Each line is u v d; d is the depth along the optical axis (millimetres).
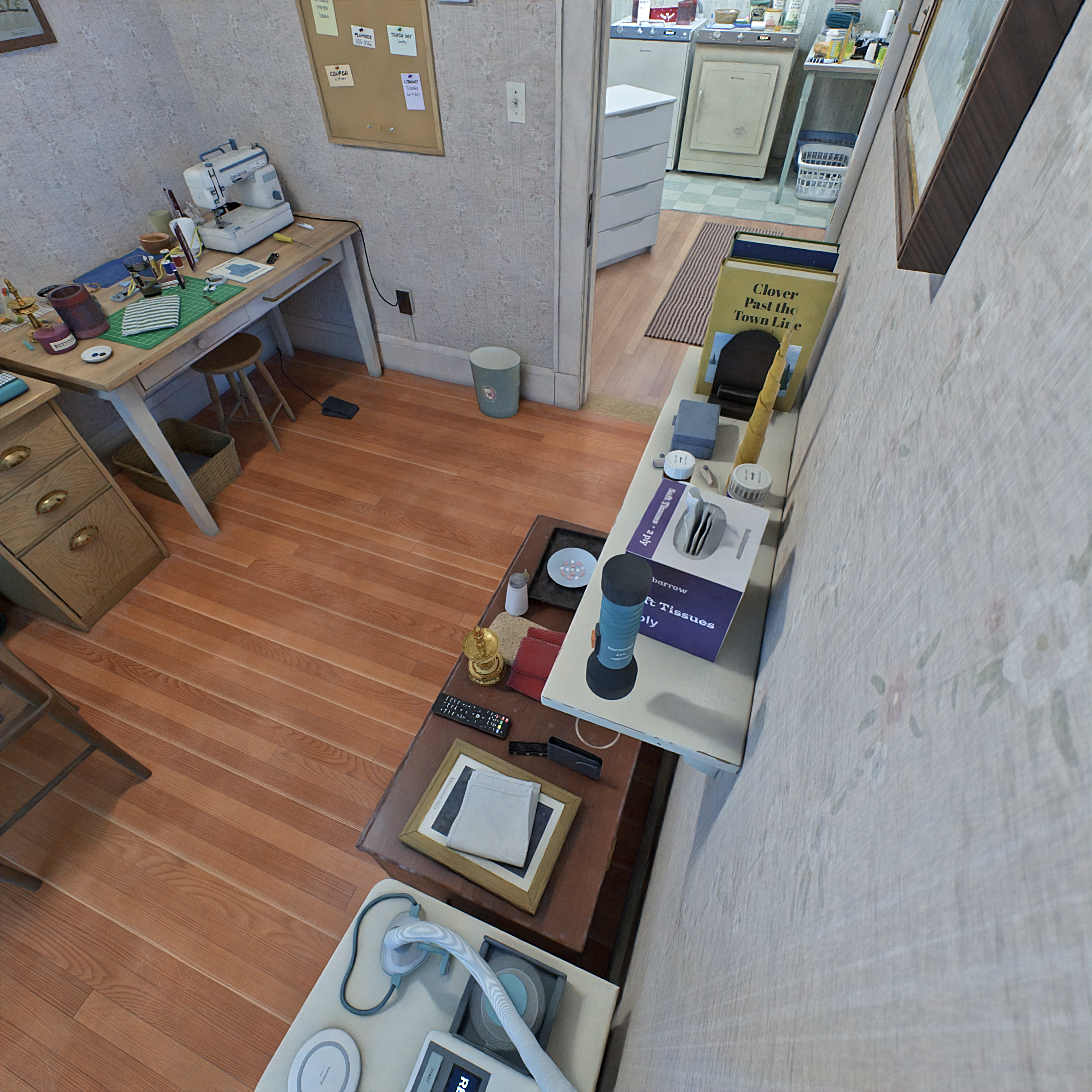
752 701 581
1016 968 134
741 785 515
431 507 2386
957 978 153
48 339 1766
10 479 1644
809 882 281
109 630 2003
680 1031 475
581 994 825
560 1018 807
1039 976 127
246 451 2639
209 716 1788
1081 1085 109
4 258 1984
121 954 1388
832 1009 219
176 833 1566
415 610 2044
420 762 1188
